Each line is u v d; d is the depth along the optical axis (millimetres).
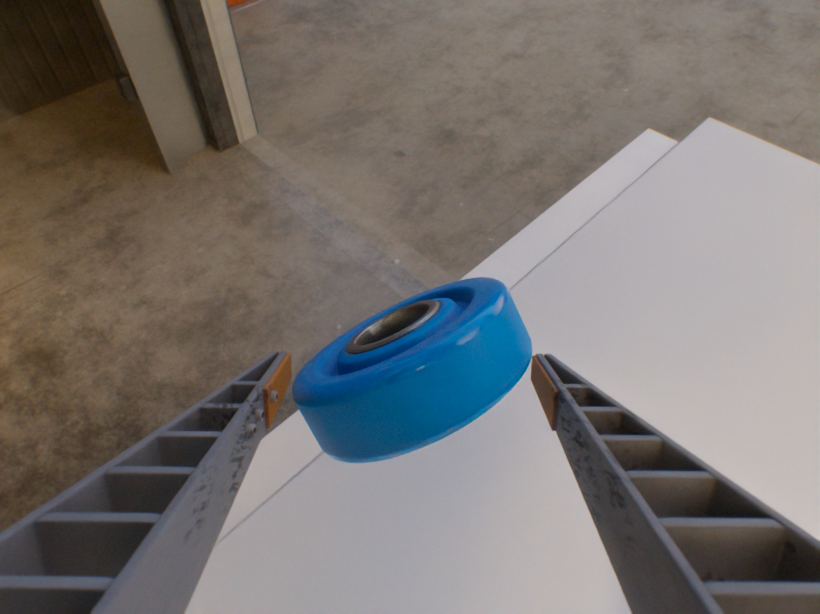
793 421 323
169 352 1426
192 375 1384
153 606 75
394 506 292
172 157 1890
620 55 2362
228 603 264
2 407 1328
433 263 1620
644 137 498
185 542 85
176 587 82
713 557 81
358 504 293
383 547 279
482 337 130
